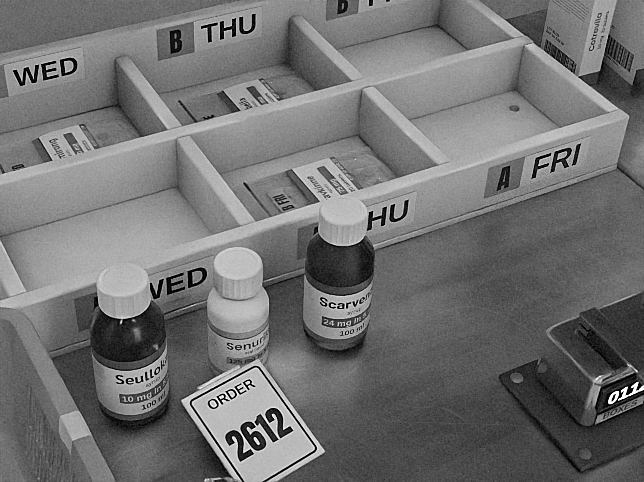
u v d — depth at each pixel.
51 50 0.923
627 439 0.724
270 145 0.924
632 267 0.860
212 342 0.737
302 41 1.010
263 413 0.714
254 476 0.689
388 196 0.833
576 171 0.928
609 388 0.704
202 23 0.979
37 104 0.947
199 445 0.713
